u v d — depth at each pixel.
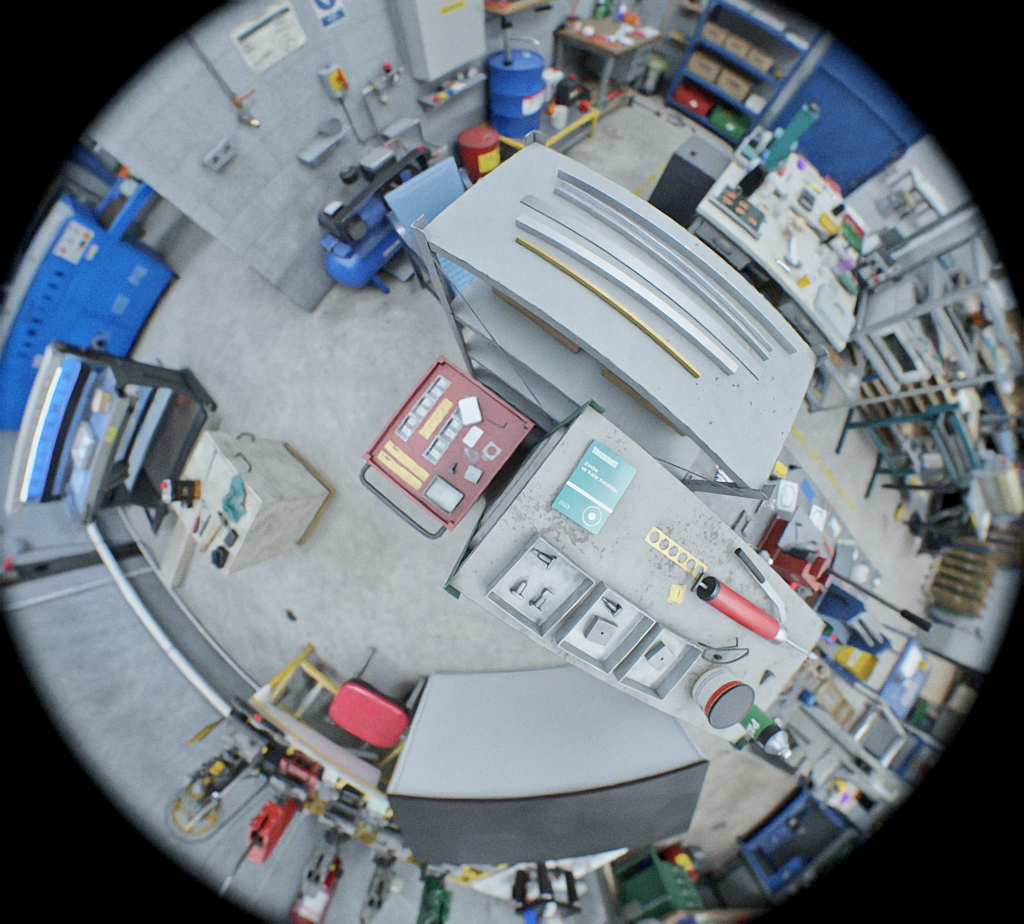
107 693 0.864
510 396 1.525
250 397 1.985
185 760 0.956
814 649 1.853
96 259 1.183
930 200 1.681
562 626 0.573
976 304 1.160
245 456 1.350
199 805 0.587
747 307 0.509
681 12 1.253
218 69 0.465
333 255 1.532
